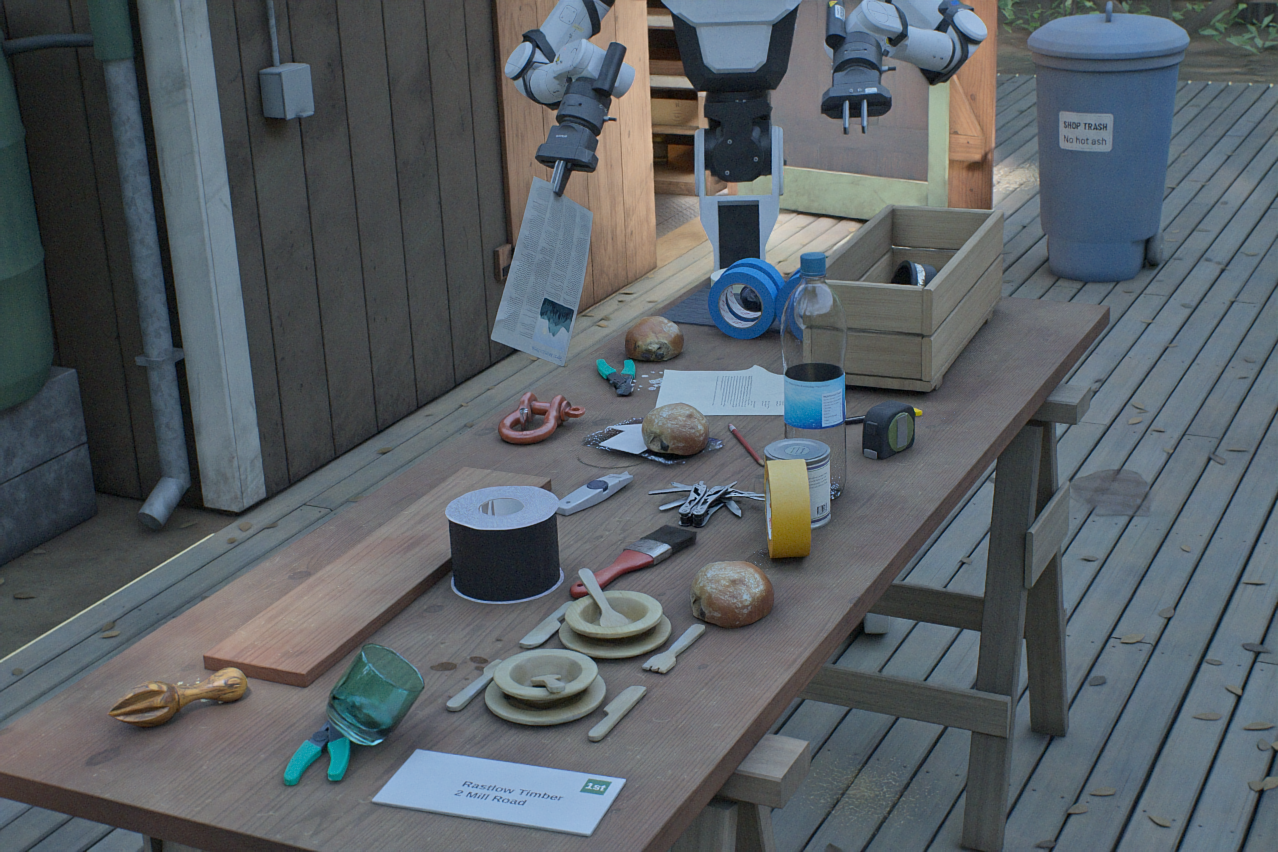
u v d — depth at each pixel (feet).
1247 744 11.435
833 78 11.246
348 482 15.988
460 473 8.963
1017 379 10.053
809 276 8.311
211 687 7.005
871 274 10.897
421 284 17.416
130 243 14.560
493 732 6.785
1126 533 14.362
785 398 8.526
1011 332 10.800
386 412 17.145
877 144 22.803
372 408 16.936
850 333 9.835
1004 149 26.686
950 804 10.970
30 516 14.872
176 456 15.136
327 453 16.398
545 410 9.659
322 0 15.590
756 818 7.041
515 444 9.467
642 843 6.080
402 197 16.971
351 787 6.477
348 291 16.395
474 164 17.997
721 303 10.897
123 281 15.108
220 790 6.497
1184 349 18.295
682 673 7.140
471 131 17.881
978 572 13.824
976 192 22.385
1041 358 10.355
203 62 14.272
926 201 22.587
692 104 24.759
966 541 14.344
